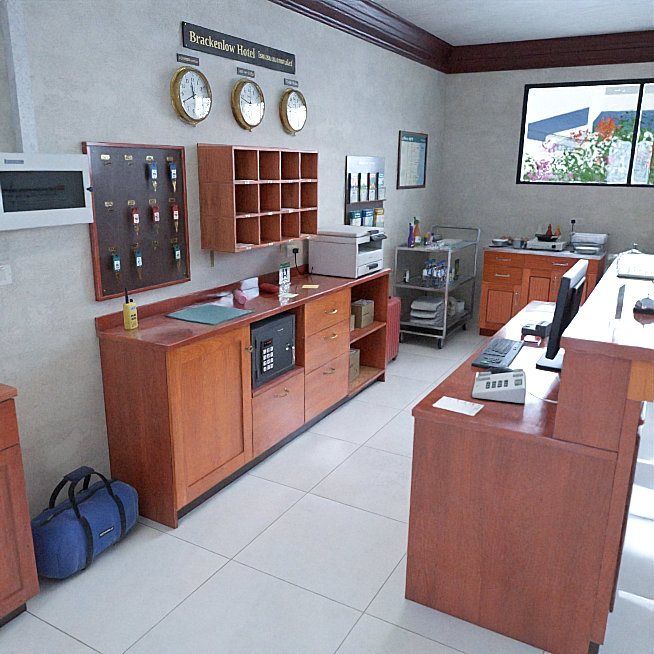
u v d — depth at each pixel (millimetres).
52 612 2149
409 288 5799
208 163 2977
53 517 2300
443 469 2044
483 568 2053
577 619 1927
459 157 5995
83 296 2523
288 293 3398
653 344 1659
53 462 2507
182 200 2926
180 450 2574
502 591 2036
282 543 2559
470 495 2016
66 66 2309
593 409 1760
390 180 5069
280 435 3280
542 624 1991
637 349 1639
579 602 1911
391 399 4151
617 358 1697
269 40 3379
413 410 2045
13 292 2247
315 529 2661
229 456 2906
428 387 4390
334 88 4067
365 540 2588
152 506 2687
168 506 2633
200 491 2734
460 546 2078
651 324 1873
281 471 3158
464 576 2096
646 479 3131
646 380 1664
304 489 2987
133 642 2020
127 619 2122
